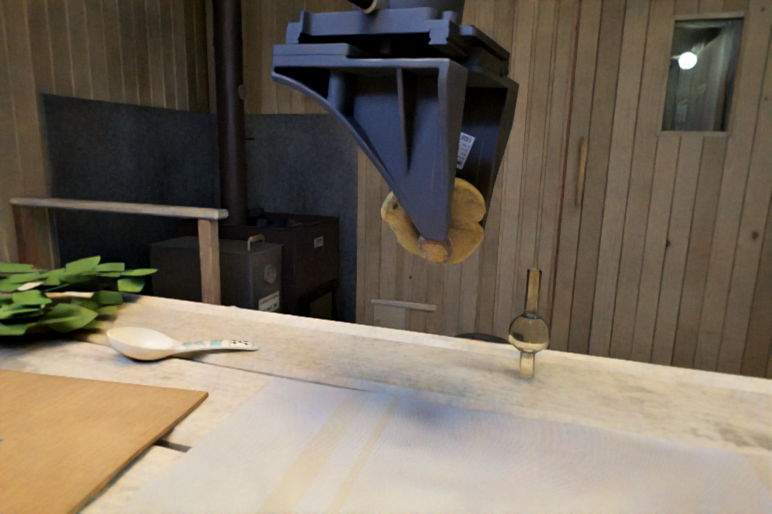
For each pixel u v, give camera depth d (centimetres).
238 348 41.5
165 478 25.2
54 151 193.2
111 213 220.8
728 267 219.9
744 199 213.7
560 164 228.6
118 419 30.0
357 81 25.1
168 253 193.9
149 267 244.6
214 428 29.7
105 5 213.6
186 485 24.6
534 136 230.4
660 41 213.0
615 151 225.9
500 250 245.2
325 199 265.1
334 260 243.5
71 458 25.8
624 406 34.1
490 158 27.4
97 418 30.0
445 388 36.1
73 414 30.3
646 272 230.7
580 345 245.9
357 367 39.3
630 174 225.8
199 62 271.7
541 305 242.9
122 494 24.4
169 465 26.7
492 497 24.4
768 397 35.8
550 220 234.7
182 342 41.2
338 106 24.6
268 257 193.2
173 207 161.6
